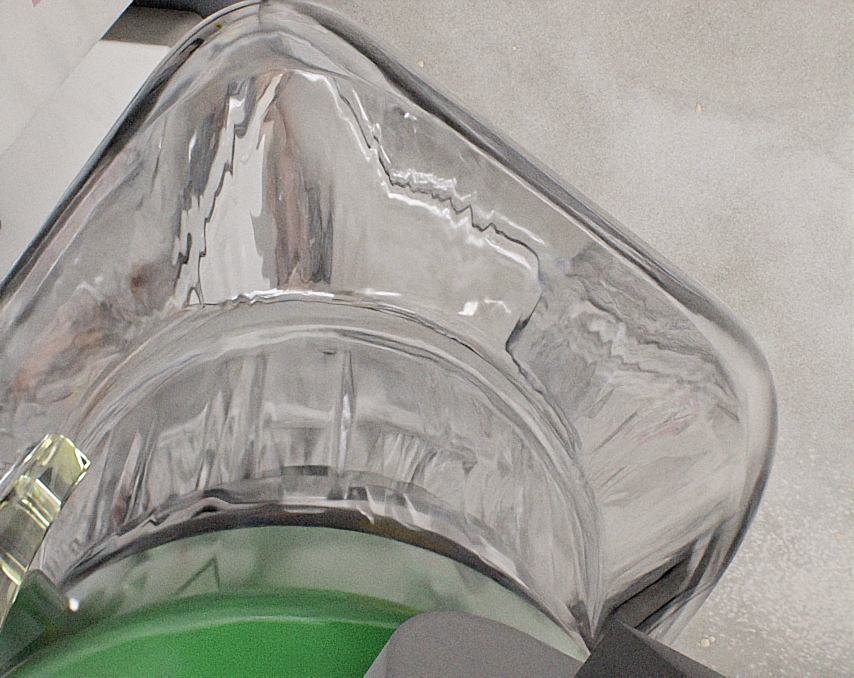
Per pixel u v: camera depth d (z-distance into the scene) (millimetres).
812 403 1738
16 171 1568
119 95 1470
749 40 1530
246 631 66
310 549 72
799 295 1668
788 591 1898
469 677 52
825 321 1675
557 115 1650
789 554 1868
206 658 66
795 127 1564
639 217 1683
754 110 1569
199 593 67
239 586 67
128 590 70
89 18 1295
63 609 71
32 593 70
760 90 1555
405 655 51
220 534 75
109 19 1323
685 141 1614
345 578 68
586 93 1624
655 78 1587
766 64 1538
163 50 1425
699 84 1574
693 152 1618
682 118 1601
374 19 1662
